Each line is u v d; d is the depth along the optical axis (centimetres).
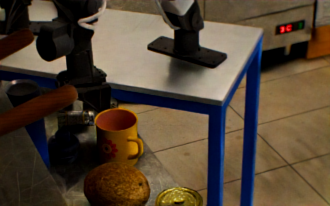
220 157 188.6
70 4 157.8
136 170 146.9
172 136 331.2
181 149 323.0
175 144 326.2
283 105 346.7
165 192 145.4
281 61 379.5
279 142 323.4
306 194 294.5
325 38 376.5
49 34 155.4
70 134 168.0
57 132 165.3
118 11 222.2
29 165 87.1
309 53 377.7
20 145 90.4
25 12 211.3
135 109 350.5
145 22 215.5
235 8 342.8
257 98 218.4
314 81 362.3
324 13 363.7
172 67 193.8
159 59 197.5
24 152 89.2
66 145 164.6
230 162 313.7
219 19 342.7
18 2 173.9
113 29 213.0
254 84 215.2
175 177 307.5
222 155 189.8
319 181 300.6
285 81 363.7
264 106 346.9
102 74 165.1
